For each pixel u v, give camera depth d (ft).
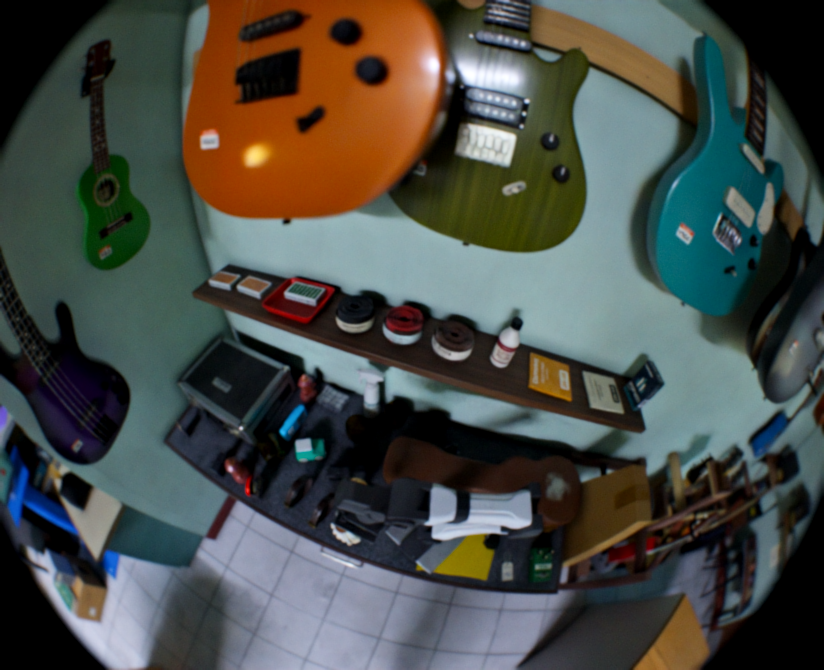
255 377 2.759
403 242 1.888
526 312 1.943
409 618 2.961
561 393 1.749
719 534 1.978
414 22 0.355
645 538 1.837
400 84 0.482
